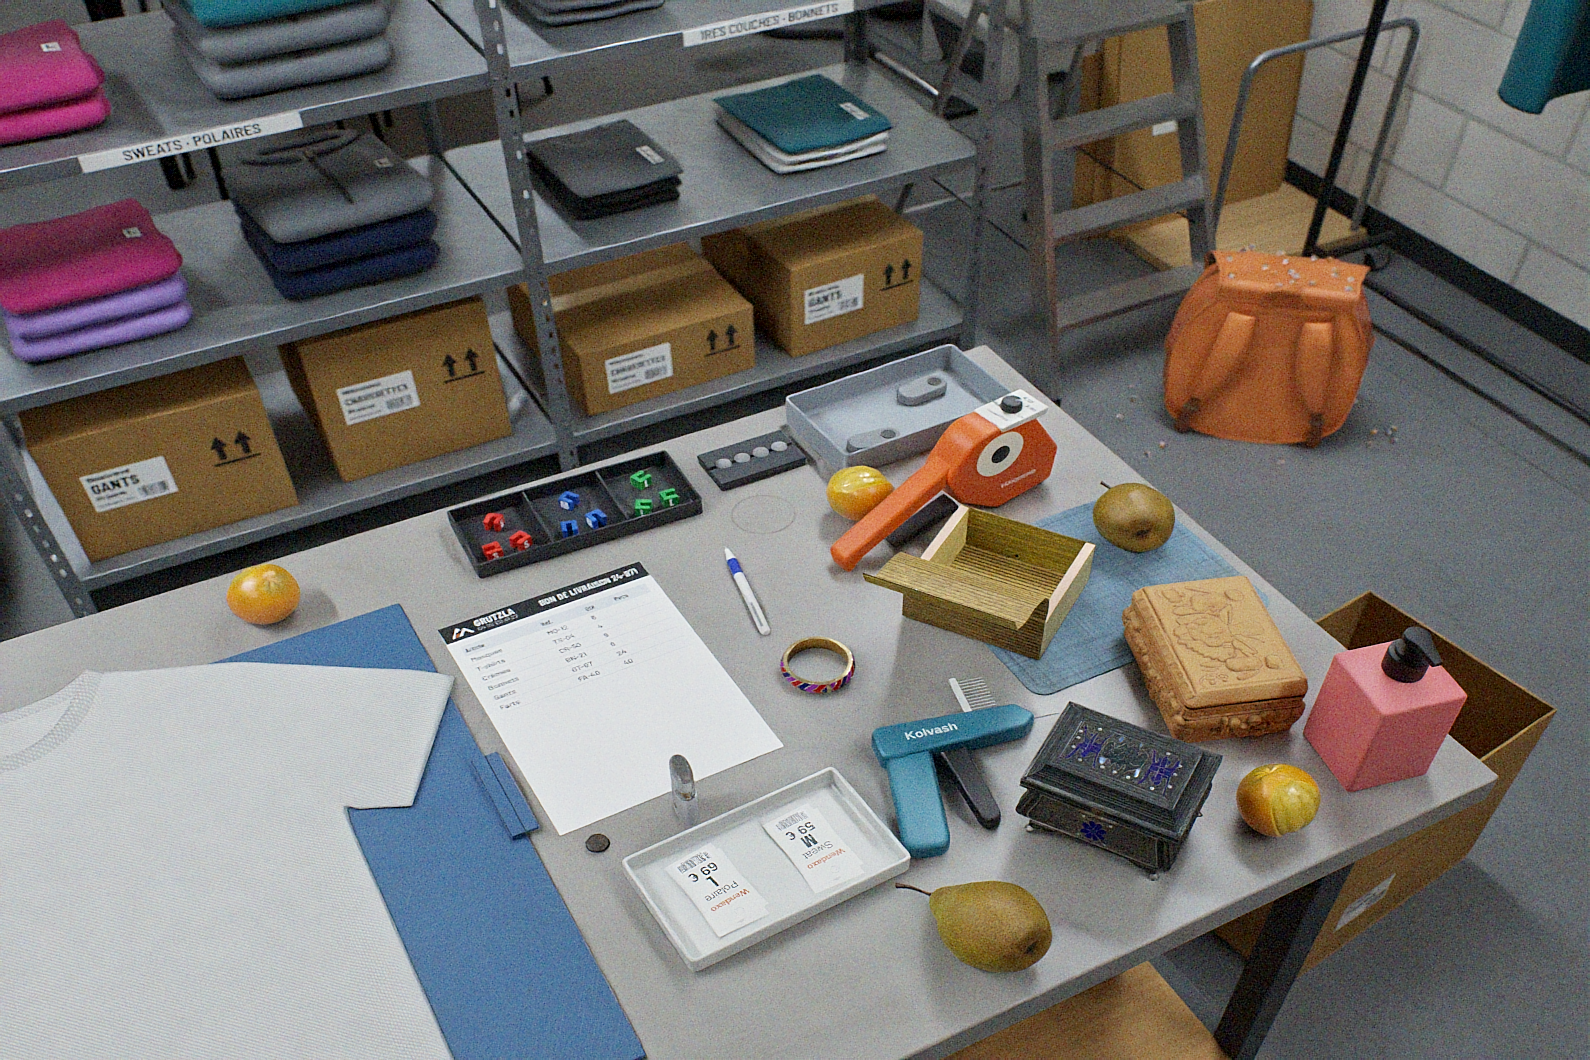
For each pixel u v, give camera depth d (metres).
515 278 2.585
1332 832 1.282
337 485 2.790
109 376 2.361
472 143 4.045
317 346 2.564
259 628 1.479
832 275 2.979
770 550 1.558
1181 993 1.902
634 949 1.203
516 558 1.529
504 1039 1.140
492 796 1.306
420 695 1.398
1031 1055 1.818
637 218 2.701
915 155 2.869
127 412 2.497
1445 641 2.094
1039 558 1.521
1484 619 2.657
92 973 1.181
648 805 1.311
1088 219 2.993
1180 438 3.053
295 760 1.341
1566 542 2.806
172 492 2.606
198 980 1.176
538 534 1.576
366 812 1.302
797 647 1.439
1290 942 1.591
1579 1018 2.074
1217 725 1.337
